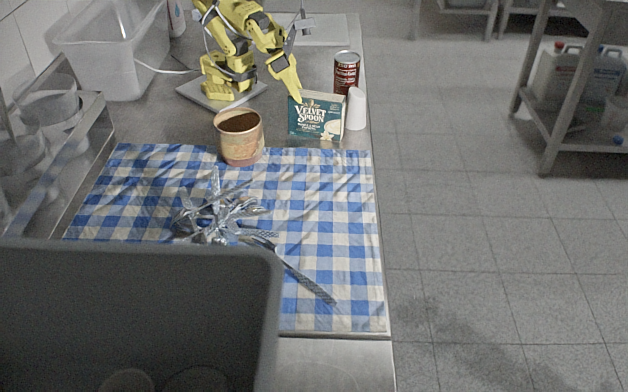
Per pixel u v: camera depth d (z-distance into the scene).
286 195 0.808
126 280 0.473
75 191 0.807
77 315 0.511
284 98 1.052
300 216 0.769
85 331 0.529
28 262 0.465
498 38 3.353
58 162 0.749
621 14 1.672
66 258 0.460
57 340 0.543
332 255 0.708
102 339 0.537
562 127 2.012
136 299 0.491
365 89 1.086
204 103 1.012
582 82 1.865
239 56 0.954
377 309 0.639
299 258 0.703
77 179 0.831
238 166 0.860
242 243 0.724
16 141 0.764
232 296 0.484
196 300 0.489
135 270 0.467
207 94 1.019
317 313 0.633
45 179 0.714
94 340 0.539
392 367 0.578
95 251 0.453
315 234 0.740
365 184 0.833
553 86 2.275
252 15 0.870
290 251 0.712
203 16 0.901
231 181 0.834
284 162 0.877
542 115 2.247
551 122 2.203
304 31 0.849
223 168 0.861
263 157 0.888
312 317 0.628
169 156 0.886
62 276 0.474
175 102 1.032
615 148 2.079
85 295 0.490
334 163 0.877
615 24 1.699
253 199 0.799
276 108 1.020
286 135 0.945
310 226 0.752
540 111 2.274
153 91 1.066
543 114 2.254
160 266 0.462
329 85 1.098
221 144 0.831
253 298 0.484
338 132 0.914
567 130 2.154
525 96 2.382
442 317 1.633
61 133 0.786
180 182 0.831
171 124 0.968
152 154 0.890
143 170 0.854
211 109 1.004
